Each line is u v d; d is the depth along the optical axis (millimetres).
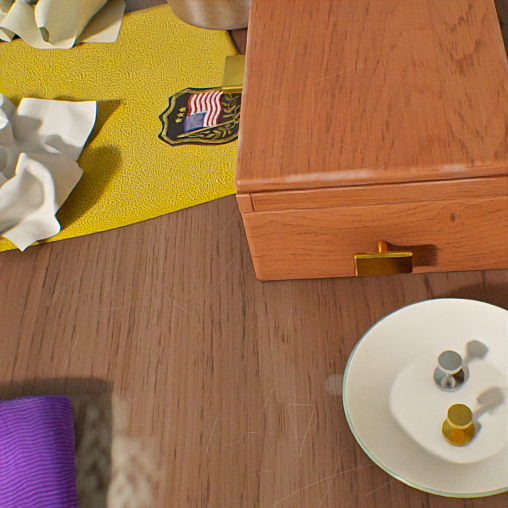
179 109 590
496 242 442
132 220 529
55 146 579
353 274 470
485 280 458
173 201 534
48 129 600
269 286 479
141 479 413
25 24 673
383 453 380
